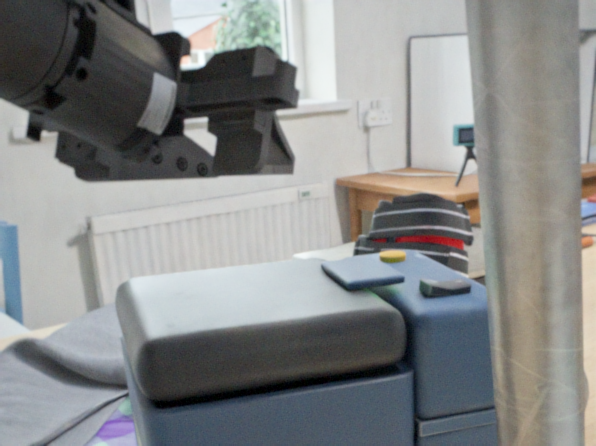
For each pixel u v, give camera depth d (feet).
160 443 1.216
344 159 8.942
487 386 1.361
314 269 1.518
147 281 1.481
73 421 1.880
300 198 8.407
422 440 1.365
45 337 2.350
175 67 1.256
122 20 1.186
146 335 1.204
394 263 1.579
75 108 1.154
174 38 1.263
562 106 0.427
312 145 8.628
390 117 9.133
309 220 8.611
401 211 2.075
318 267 1.531
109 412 1.971
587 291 2.818
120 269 7.437
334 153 8.835
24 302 7.217
